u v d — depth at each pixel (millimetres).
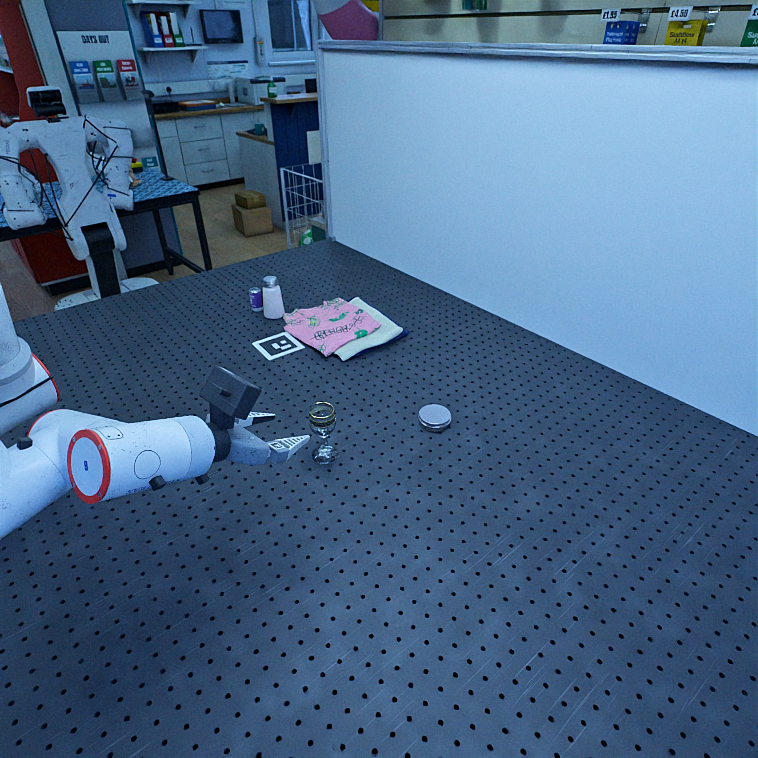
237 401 633
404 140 1397
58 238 3309
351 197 1682
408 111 1347
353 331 1230
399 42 1262
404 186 1463
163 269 3827
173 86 5381
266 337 1271
